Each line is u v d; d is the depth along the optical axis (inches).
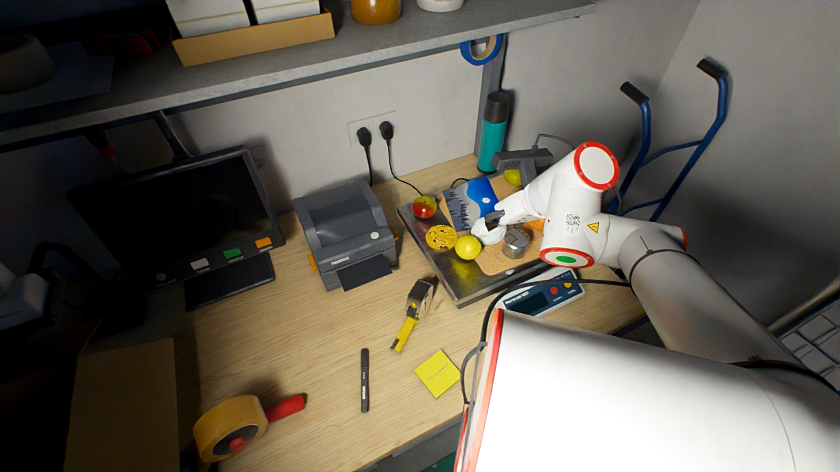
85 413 25.04
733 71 52.96
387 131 43.28
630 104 63.16
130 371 27.73
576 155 22.48
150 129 33.58
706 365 8.31
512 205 28.82
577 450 7.14
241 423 24.29
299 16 24.62
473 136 51.97
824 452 6.76
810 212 50.48
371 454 28.44
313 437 29.29
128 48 24.25
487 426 7.48
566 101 55.56
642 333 72.52
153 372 28.15
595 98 58.05
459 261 36.45
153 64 23.65
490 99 42.83
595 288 37.93
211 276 38.91
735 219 59.42
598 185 22.32
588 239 21.43
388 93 41.66
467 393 31.30
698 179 62.56
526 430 7.35
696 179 62.86
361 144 43.07
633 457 6.98
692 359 8.51
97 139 29.09
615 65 54.96
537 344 8.30
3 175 31.06
